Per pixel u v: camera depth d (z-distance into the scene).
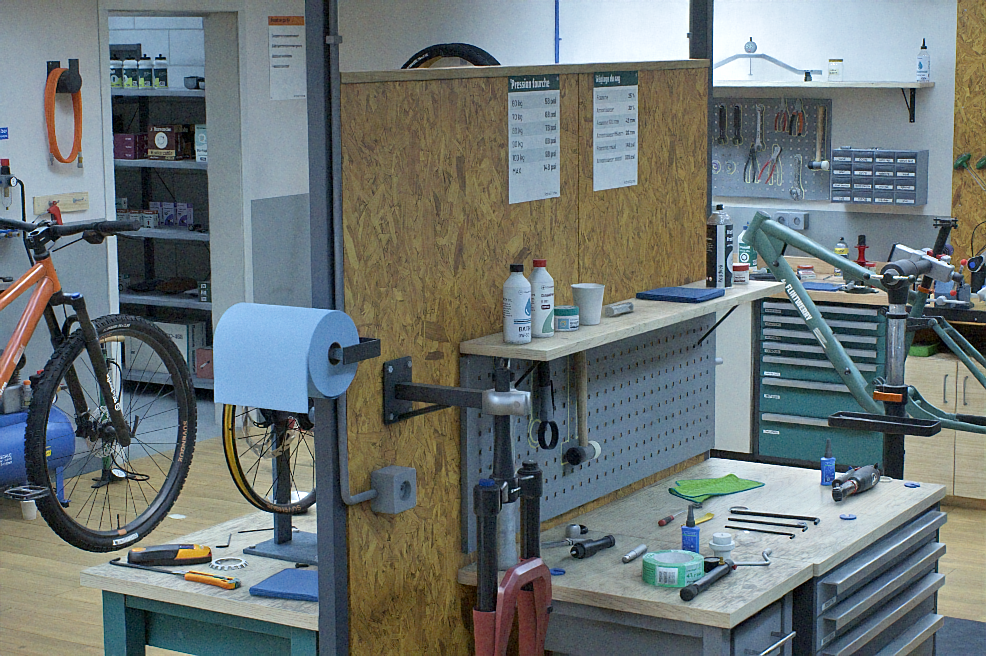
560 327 3.956
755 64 8.928
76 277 8.635
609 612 3.751
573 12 9.389
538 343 3.807
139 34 10.852
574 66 4.133
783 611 3.882
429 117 3.679
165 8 8.987
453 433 3.836
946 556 7.283
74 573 7.142
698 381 4.749
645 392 4.506
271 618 3.640
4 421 7.881
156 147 10.422
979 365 7.842
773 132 8.909
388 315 3.610
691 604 3.632
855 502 4.406
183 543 4.095
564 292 4.178
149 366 10.738
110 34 10.965
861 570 4.055
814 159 8.822
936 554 4.474
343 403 3.490
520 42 9.567
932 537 4.547
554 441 4.086
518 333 3.794
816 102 8.780
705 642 3.643
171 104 10.802
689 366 4.699
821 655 3.988
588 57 9.379
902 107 8.588
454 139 3.759
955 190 8.510
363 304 3.539
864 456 8.325
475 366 3.854
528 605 3.624
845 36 8.682
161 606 3.832
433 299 3.738
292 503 3.978
